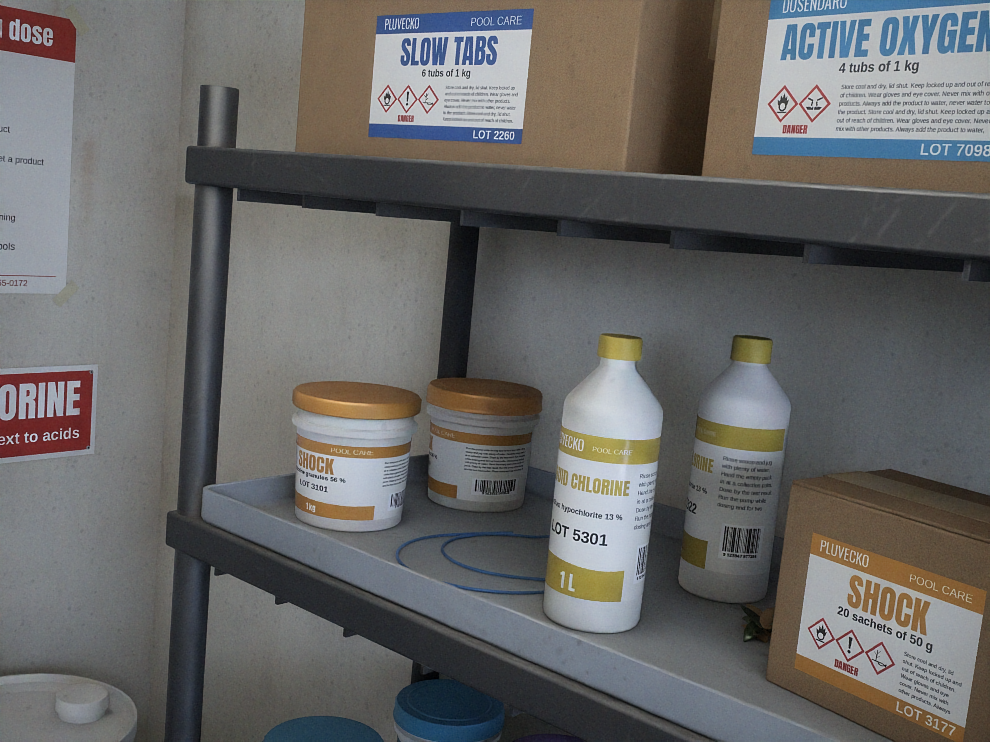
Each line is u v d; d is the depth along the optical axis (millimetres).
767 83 817
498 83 983
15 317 1745
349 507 1158
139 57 1828
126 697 1738
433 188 919
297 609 1751
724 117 847
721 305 1239
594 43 918
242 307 1809
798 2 796
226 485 1191
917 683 776
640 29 893
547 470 1411
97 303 1843
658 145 940
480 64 994
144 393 1935
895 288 1111
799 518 852
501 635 900
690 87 964
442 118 1025
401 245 1564
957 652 752
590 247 1352
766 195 725
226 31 1805
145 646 2020
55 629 1882
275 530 1086
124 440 1921
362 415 1136
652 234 938
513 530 1228
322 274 1677
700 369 1260
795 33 798
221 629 1886
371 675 1645
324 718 1304
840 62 772
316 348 1693
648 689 809
